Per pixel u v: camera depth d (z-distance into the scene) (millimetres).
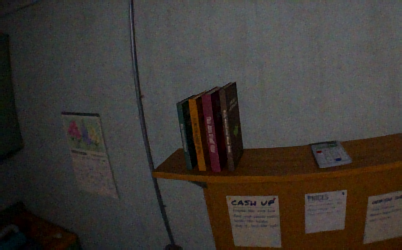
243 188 894
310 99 865
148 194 975
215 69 907
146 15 939
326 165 668
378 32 823
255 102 891
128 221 1005
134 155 974
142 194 980
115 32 963
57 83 1030
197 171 724
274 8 871
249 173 694
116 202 1008
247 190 892
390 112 825
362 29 831
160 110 945
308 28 857
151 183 969
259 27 880
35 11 1045
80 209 1057
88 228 1060
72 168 1043
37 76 1055
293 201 869
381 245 821
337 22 843
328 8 845
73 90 1013
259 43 882
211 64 908
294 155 791
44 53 1039
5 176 1093
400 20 809
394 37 815
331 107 855
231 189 901
